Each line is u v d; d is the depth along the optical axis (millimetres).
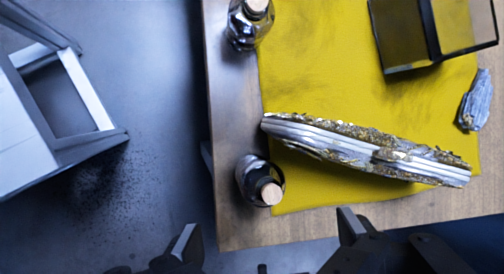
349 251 127
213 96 344
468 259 735
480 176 417
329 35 365
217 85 344
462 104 396
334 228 380
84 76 904
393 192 390
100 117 918
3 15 608
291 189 364
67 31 1016
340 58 369
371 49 376
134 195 1082
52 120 1021
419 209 401
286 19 353
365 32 373
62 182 1036
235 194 354
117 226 1077
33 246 1029
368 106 379
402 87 386
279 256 1196
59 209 1038
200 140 1115
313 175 369
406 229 941
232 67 346
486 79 389
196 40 1095
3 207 1006
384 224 393
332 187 374
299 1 355
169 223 1110
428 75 392
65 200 1041
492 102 415
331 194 374
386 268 142
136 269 1096
